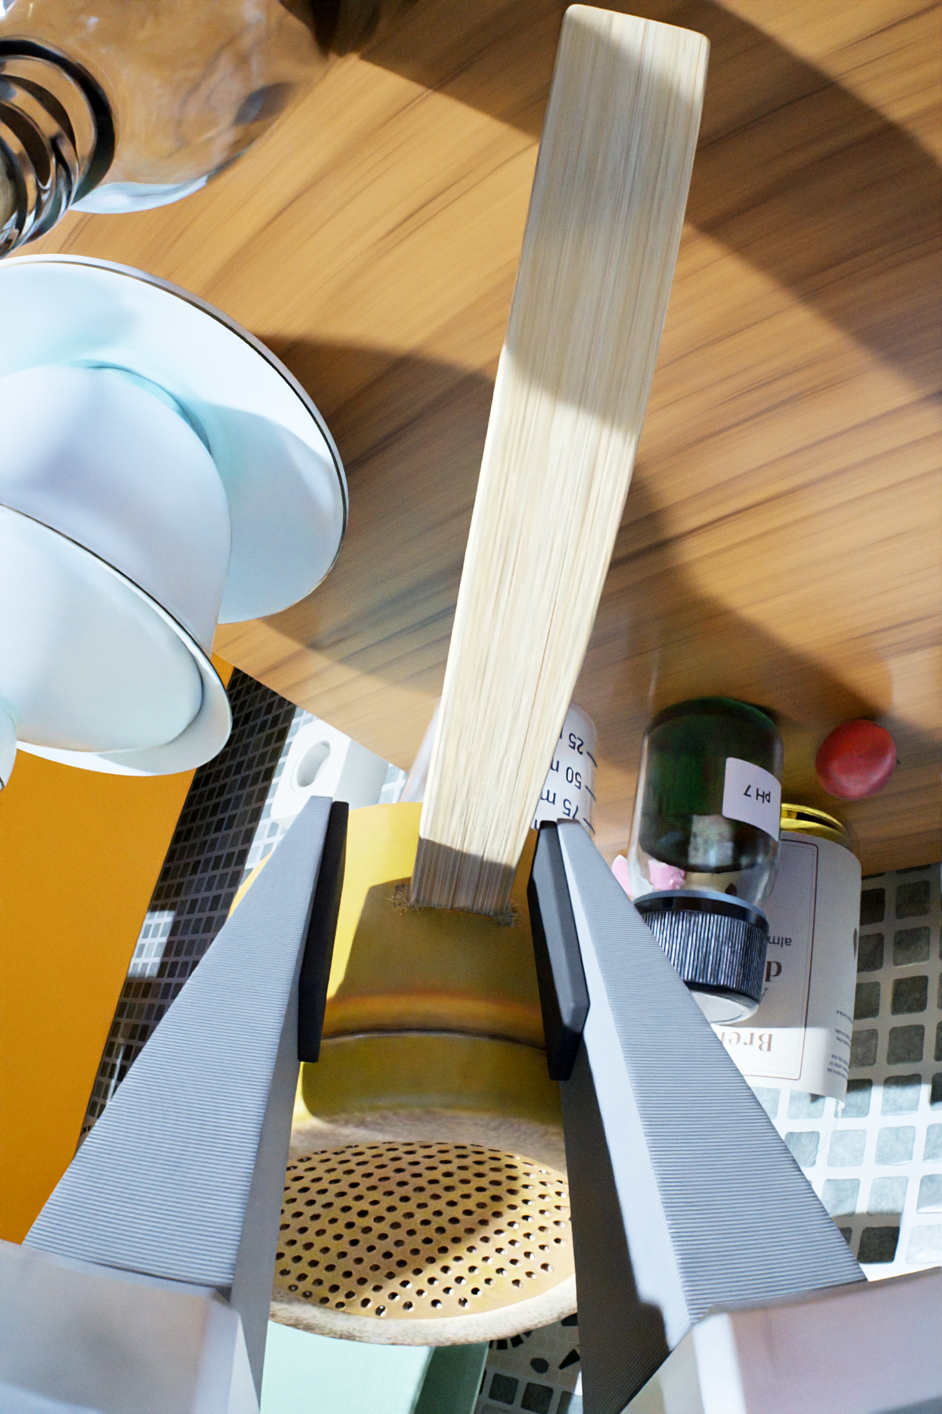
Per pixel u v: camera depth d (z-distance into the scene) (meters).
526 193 0.138
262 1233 0.060
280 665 0.291
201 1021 0.068
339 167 0.139
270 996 0.072
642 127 0.071
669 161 0.072
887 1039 0.317
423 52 0.116
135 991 0.807
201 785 0.917
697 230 0.137
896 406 0.157
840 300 0.140
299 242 0.155
